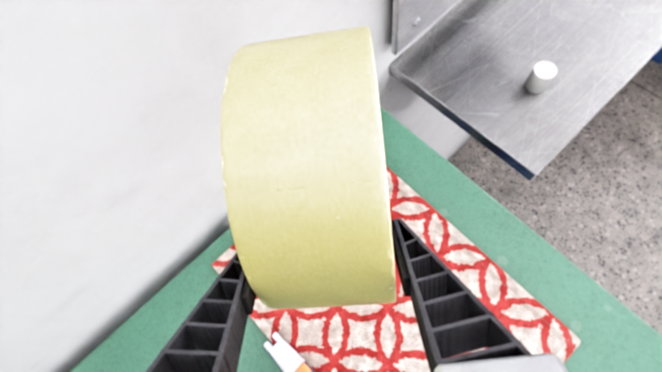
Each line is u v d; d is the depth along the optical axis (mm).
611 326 348
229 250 419
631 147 1197
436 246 390
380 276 117
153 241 383
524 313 358
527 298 362
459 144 1212
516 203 1186
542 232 1146
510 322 357
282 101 111
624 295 1059
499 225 392
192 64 267
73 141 243
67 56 205
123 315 444
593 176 1182
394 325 369
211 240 470
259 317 389
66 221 285
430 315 107
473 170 1242
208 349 115
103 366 398
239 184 109
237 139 110
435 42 480
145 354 396
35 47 192
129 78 240
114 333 408
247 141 109
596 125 1237
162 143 299
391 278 118
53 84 210
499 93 443
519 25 472
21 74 196
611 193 1158
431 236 394
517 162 415
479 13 486
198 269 420
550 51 453
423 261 123
